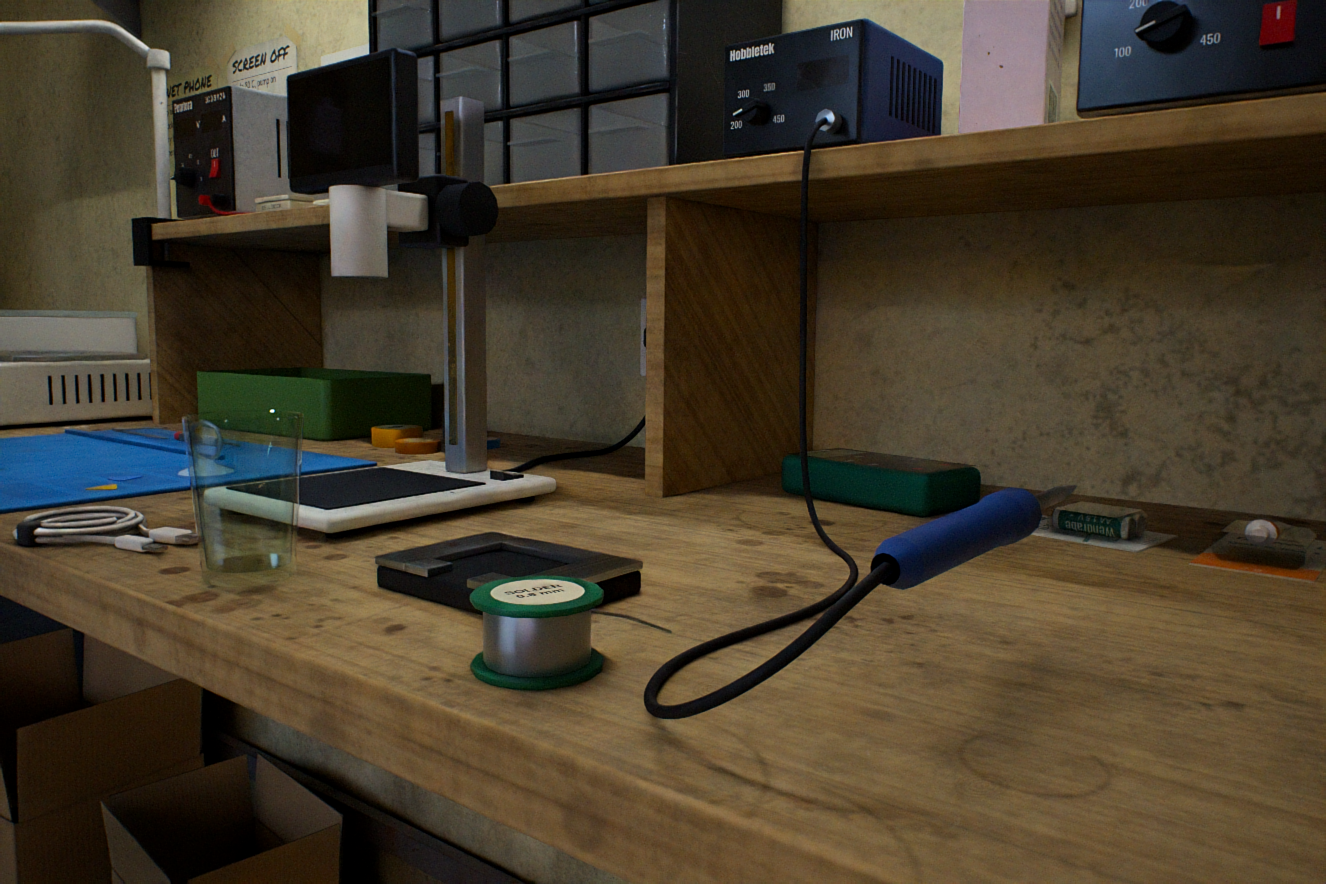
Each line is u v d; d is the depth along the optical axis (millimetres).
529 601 369
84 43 1818
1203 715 344
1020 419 827
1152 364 762
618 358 1091
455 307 744
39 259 2017
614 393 1098
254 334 1347
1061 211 794
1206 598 493
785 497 770
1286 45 502
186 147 1177
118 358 1283
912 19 856
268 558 556
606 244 1088
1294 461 710
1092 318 786
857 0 886
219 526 641
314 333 1420
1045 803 279
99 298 1863
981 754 310
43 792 1363
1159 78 539
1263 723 337
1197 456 748
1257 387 720
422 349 1296
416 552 504
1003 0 658
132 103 1724
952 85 839
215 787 1450
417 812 1382
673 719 335
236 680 431
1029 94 656
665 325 749
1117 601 486
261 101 1142
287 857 1234
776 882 264
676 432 770
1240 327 724
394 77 619
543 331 1158
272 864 1221
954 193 709
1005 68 661
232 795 1467
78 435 1092
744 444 850
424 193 708
